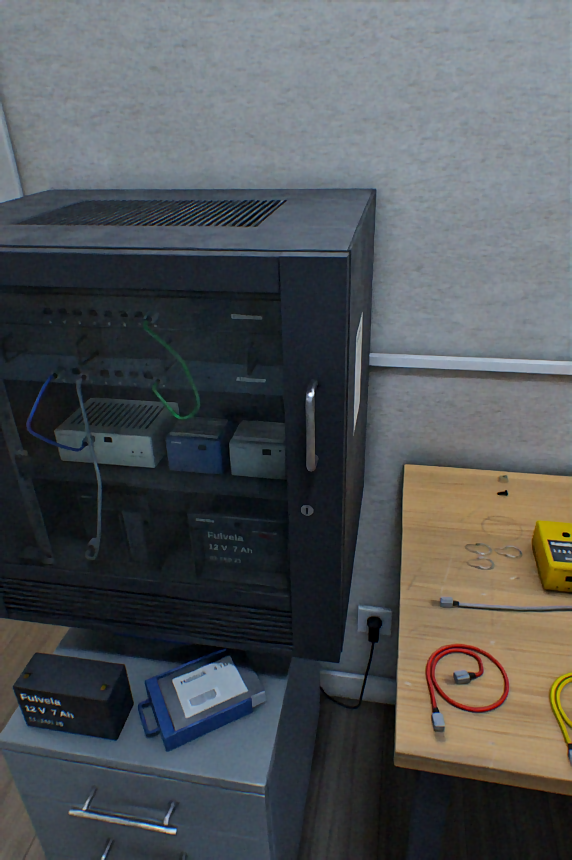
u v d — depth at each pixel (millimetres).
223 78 960
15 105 1041
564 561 878
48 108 1033
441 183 975
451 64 895
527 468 1199
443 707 734
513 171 948
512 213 978
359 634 1516
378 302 1090
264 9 905
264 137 991
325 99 948
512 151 935
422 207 998
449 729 709
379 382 1167
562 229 976
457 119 928
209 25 928
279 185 1023
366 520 1337
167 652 1039
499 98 904
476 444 1194
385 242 1037
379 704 1606
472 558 965
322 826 1345
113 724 882
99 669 900
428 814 785
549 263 1004
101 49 973
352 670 1586
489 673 775
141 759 873
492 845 1303
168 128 1012
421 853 833
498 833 1323
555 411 1129
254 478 945
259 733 903
